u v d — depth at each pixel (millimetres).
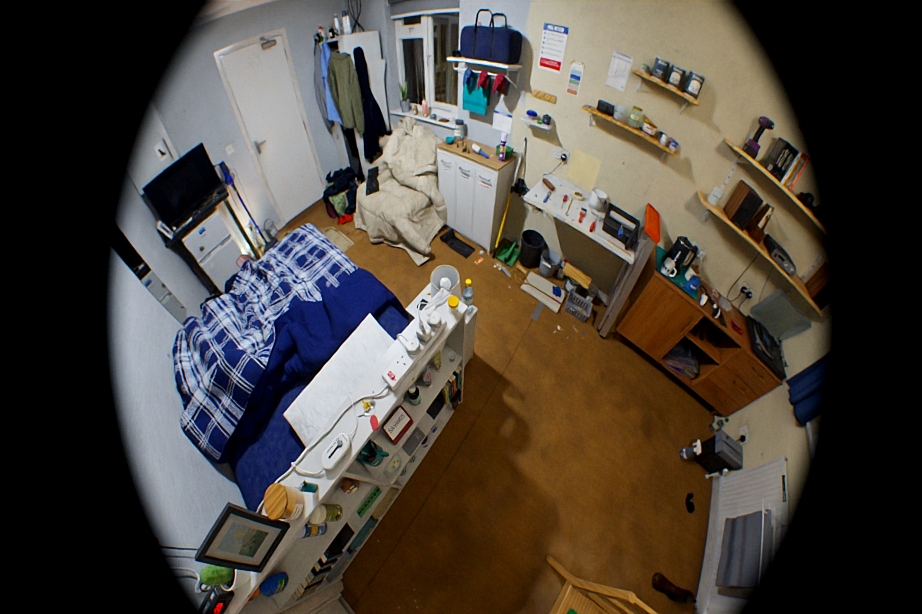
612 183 1641
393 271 2356
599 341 2028
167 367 736
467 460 1475
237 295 1341
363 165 2751
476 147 1994
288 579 581
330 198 2575
